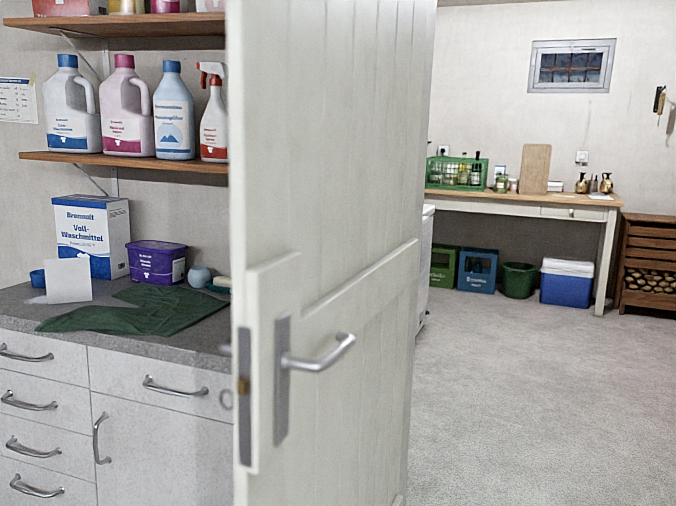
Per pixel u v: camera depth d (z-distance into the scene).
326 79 0.916
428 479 2.281
